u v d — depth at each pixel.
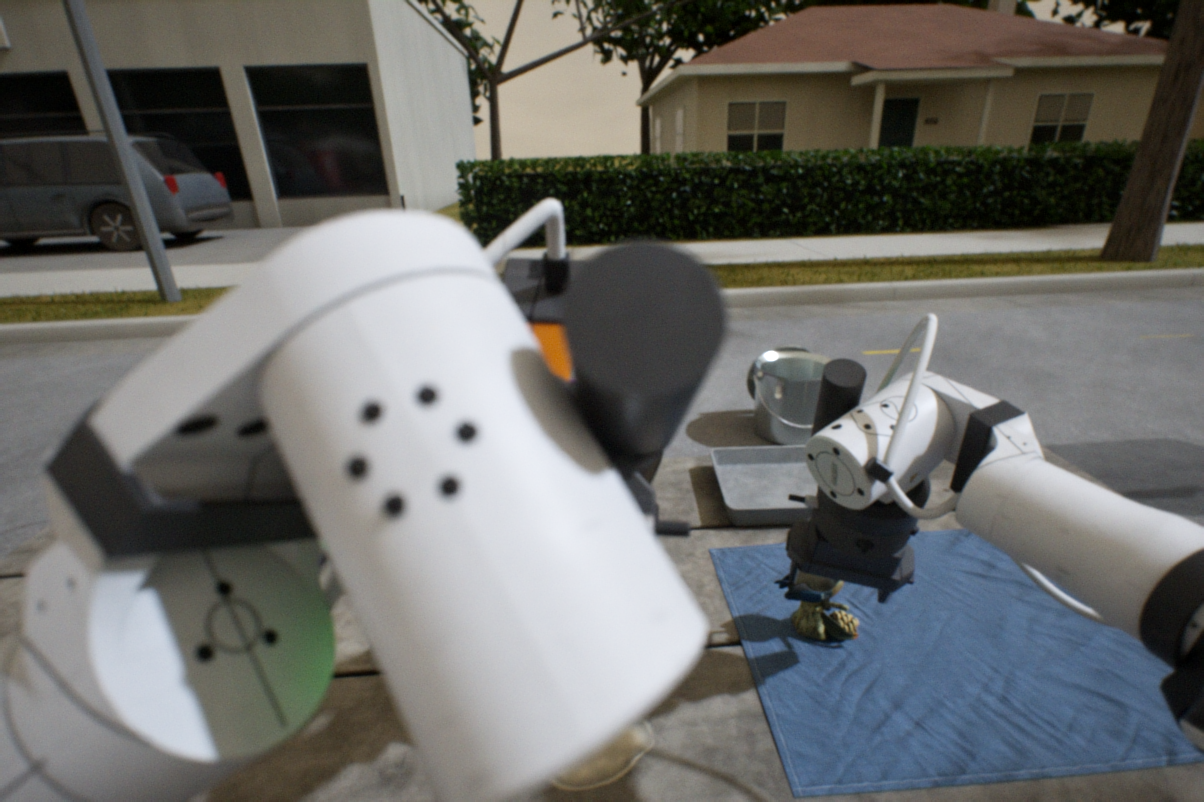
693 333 0.115
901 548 0.514
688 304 0.116
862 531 0.488
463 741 0.099
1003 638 0.686
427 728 0.104
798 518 0.897
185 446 0.132
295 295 0.117
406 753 0.579
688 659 0.110
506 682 0.098
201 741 0.131
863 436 0.422
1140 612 0.305
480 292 0.131
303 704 0.157
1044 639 0.683
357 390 0.111
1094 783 0.530
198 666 0.139
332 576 0.200
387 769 0.564
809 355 2.963
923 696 0.618
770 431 2.820
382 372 0.112
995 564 0.807
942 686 0.628
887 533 0.482
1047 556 0.343
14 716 0.127
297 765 0.571
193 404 0.121
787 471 1.050
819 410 0.497
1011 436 0.388
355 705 0.632
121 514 0.122
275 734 0.146
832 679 0.641
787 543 0.614
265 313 0.118
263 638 0.158
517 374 0.123
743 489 1.000
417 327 0.117
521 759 0.096
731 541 0.876
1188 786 0.524
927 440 0.431
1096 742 0.565
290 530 0.160
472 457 0.109
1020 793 0.524
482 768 0.098
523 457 0.113
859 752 0.563
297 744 0.591
